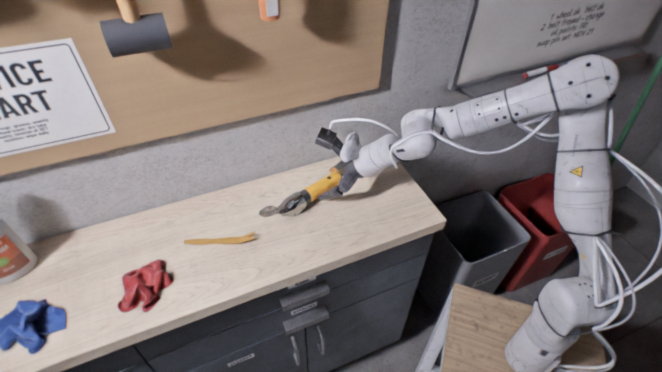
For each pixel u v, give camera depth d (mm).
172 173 1023
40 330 829
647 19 1361
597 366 894
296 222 1037
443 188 1604
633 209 2281
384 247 1012
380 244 994
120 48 680
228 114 951
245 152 1072
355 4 894
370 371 1645
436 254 1618
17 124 779
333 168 1116
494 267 1549
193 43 808
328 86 1014
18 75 725
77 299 881
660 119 1981
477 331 1044
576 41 1289
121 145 895
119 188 989
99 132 854
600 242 745
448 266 1556
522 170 1769
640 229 2182
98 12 708
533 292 1907
